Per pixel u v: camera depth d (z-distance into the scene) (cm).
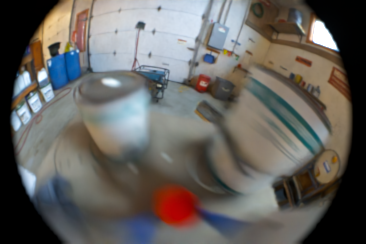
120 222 7.3
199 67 230.6
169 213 7.6
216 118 101.6
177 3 119.9
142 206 10.4
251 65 209.5
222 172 14.2
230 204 12.6
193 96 211.7
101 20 118.0
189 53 203.2
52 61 68.7
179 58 212.1
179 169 16.7
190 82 256.5
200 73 241.1
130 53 197.5
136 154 16.2
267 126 7.9
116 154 13.0
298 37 62.5
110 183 11.2
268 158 8.0
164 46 192.2
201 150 21.0
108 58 197.3
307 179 53.0
